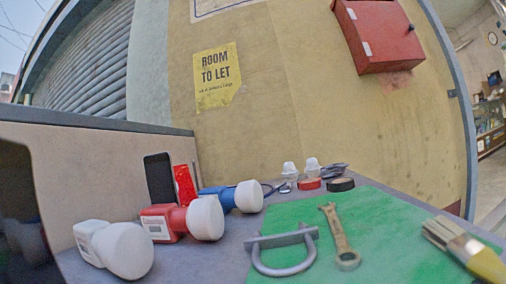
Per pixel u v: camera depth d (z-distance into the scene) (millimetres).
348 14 513
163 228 217
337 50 627
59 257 128
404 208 173
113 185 313
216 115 715
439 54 517
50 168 176
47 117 178
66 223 181
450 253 64
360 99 608
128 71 831
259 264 140
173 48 772
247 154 687
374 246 129
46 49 1074
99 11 1110
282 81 668
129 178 364
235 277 138
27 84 1298
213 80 721
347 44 619
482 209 625
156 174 303
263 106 680
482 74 1737
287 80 664
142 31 828
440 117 525
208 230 203
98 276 118
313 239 177
